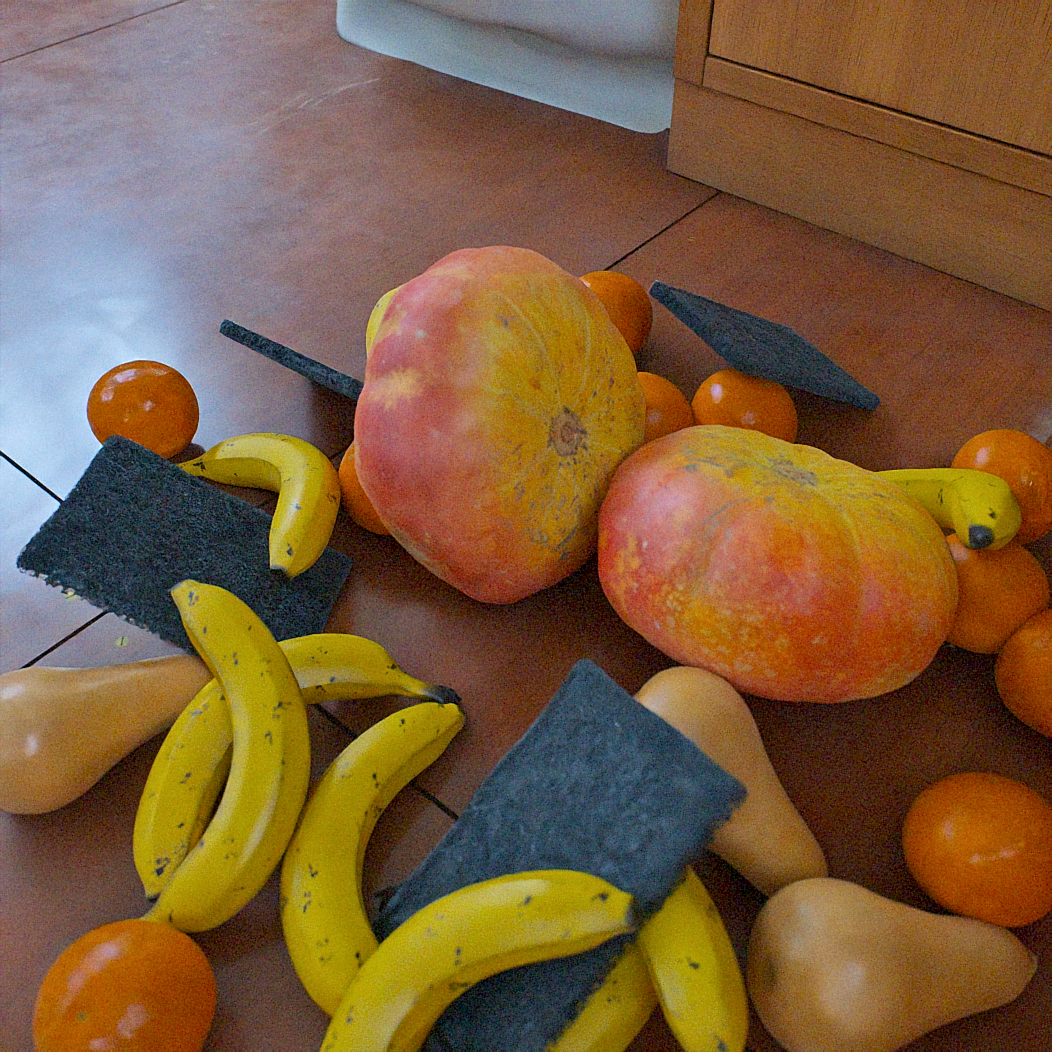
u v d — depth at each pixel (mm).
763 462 513
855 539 451
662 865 389
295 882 438
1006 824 419
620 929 368
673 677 450
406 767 485
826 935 387
